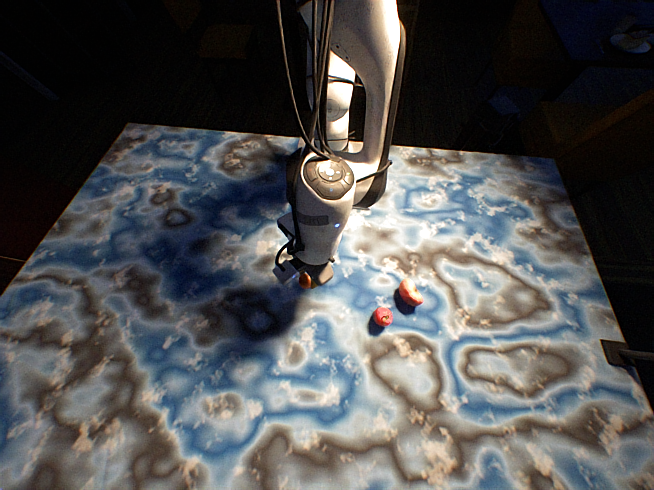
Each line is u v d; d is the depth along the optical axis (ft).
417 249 2.259
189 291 2.097
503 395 1.746
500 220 2.392
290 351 1.881
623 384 1.775
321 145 0.903
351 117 6.647
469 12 8.395
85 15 6.480
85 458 1.610
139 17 9.172
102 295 2.088
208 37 5.738
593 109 4.484
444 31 8.606
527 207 2.457
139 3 9.205
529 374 1.804
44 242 2.318
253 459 1.598
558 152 4.036
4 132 6.220
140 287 2.116
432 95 7.041
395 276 2.144
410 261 2.206
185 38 8.508
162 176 2.669
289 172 1.033
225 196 2.544
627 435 1.646
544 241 2.287
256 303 2.047
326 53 0.680
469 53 7.983
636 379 1.788
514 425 1.670
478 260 2.206
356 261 2.210
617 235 4.984
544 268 2.168
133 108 6.861
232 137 2.933
